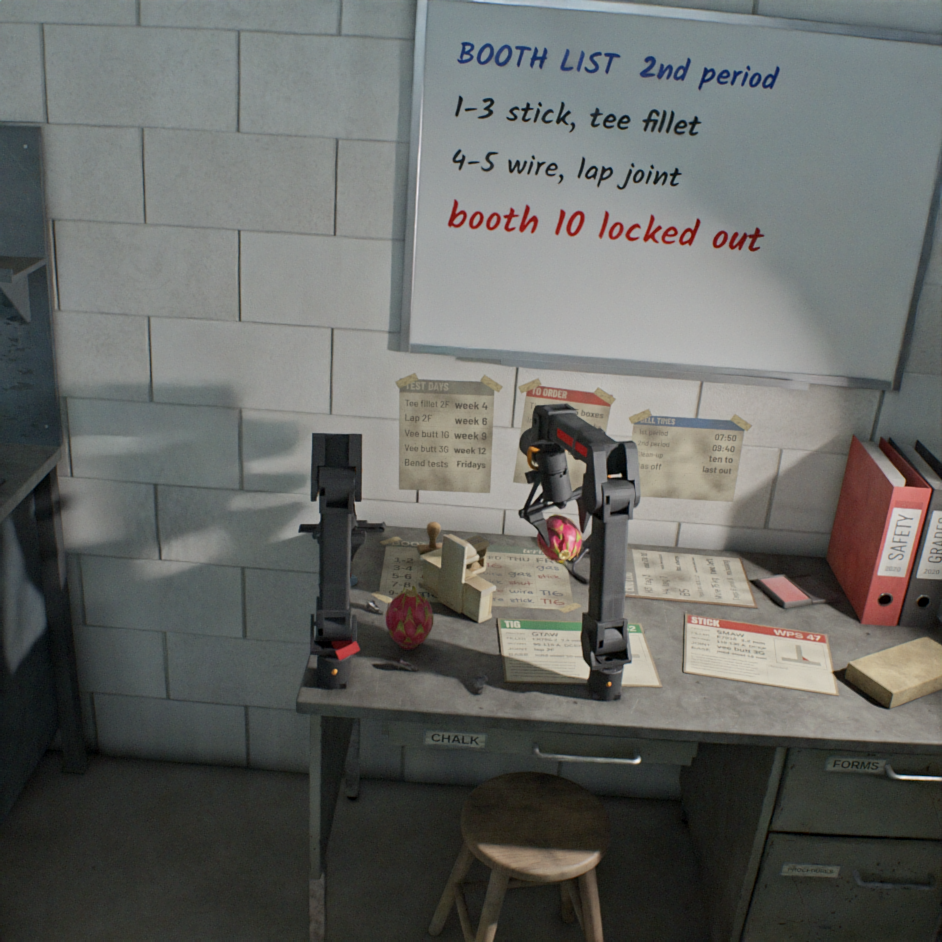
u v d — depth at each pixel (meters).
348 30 2.112
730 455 2.445
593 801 2.150
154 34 2.123
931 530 2.156
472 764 2.814
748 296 2.289
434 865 2.569
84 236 2.292
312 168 2.224
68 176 2.242
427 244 2.268
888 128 2.140
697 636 2.157
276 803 2.729
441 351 2.355
